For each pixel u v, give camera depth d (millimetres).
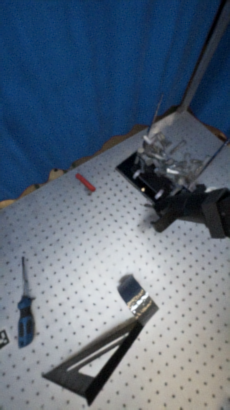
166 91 485
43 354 337
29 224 434
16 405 310
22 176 425
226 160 505
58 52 250
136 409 308
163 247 413
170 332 350
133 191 468
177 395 315
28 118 314
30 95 274
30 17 209
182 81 507
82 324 355
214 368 329
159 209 340
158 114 563
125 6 260
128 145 526
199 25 380
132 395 320
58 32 228
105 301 371
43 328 353
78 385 238
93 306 367
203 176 485
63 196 462
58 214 444
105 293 376
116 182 478
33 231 427
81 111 354
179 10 300
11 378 323
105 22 263
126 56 325
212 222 193
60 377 284
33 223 435
